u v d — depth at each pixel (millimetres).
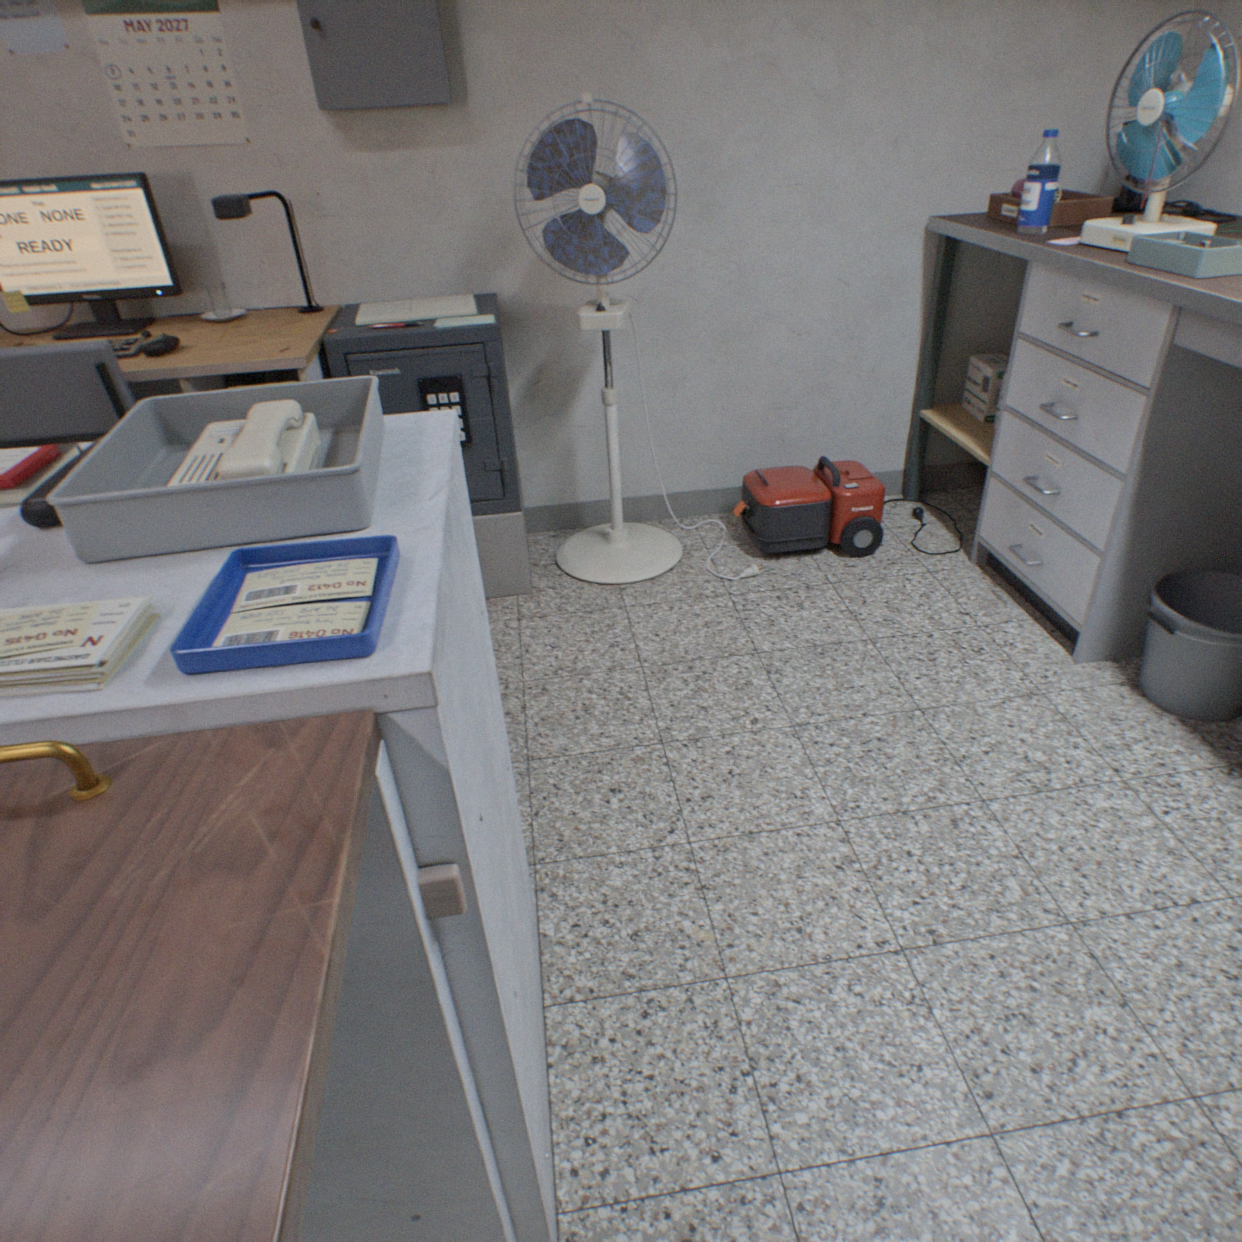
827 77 2248
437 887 632
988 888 1511
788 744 1862
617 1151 1166
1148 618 2016
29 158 2093
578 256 2146
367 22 1990
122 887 433
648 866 1589
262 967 389
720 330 2561
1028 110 2361
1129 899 1477
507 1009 798
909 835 1624
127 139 2100
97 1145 325
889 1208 1092
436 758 590
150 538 698
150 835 464
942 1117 1184
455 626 738
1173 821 1623
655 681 2082
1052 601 2127
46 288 2126
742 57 2197
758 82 2232
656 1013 1337
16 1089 346
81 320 2299
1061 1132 1160
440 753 588
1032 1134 1160
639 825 1678
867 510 2513
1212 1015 1292
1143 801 1671
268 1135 325
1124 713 1898
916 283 2571
